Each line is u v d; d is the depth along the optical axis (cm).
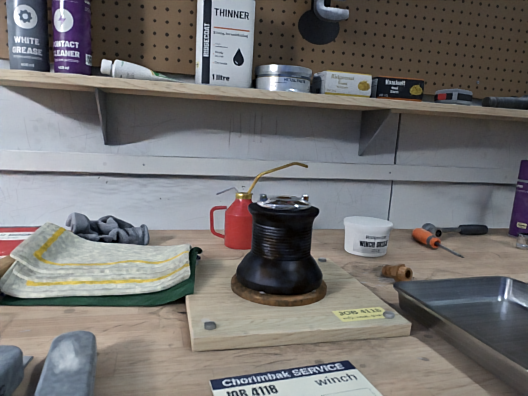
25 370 39.1
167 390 37.3
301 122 99.5
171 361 41.9
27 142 86.5
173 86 76.9
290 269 53.5
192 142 94.4
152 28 85.8
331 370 41.5
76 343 38.7
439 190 112.1
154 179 94.0
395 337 49.6
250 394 37.0
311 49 94.4
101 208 92.5
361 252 82.2
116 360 41.6
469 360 45.3
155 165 91.2
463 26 102.0
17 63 73.3
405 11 97.8
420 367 43.3
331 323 48.4
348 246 84.3
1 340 44.1
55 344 38.3
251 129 97.0
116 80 74.4
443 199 113.0
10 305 52.4
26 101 85.0
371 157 105.5
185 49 88.1
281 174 98.4
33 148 87.0
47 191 89.2
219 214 99.1
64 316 50.3
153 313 52.4
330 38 94.9
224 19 80.3
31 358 40.7
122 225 85.0
